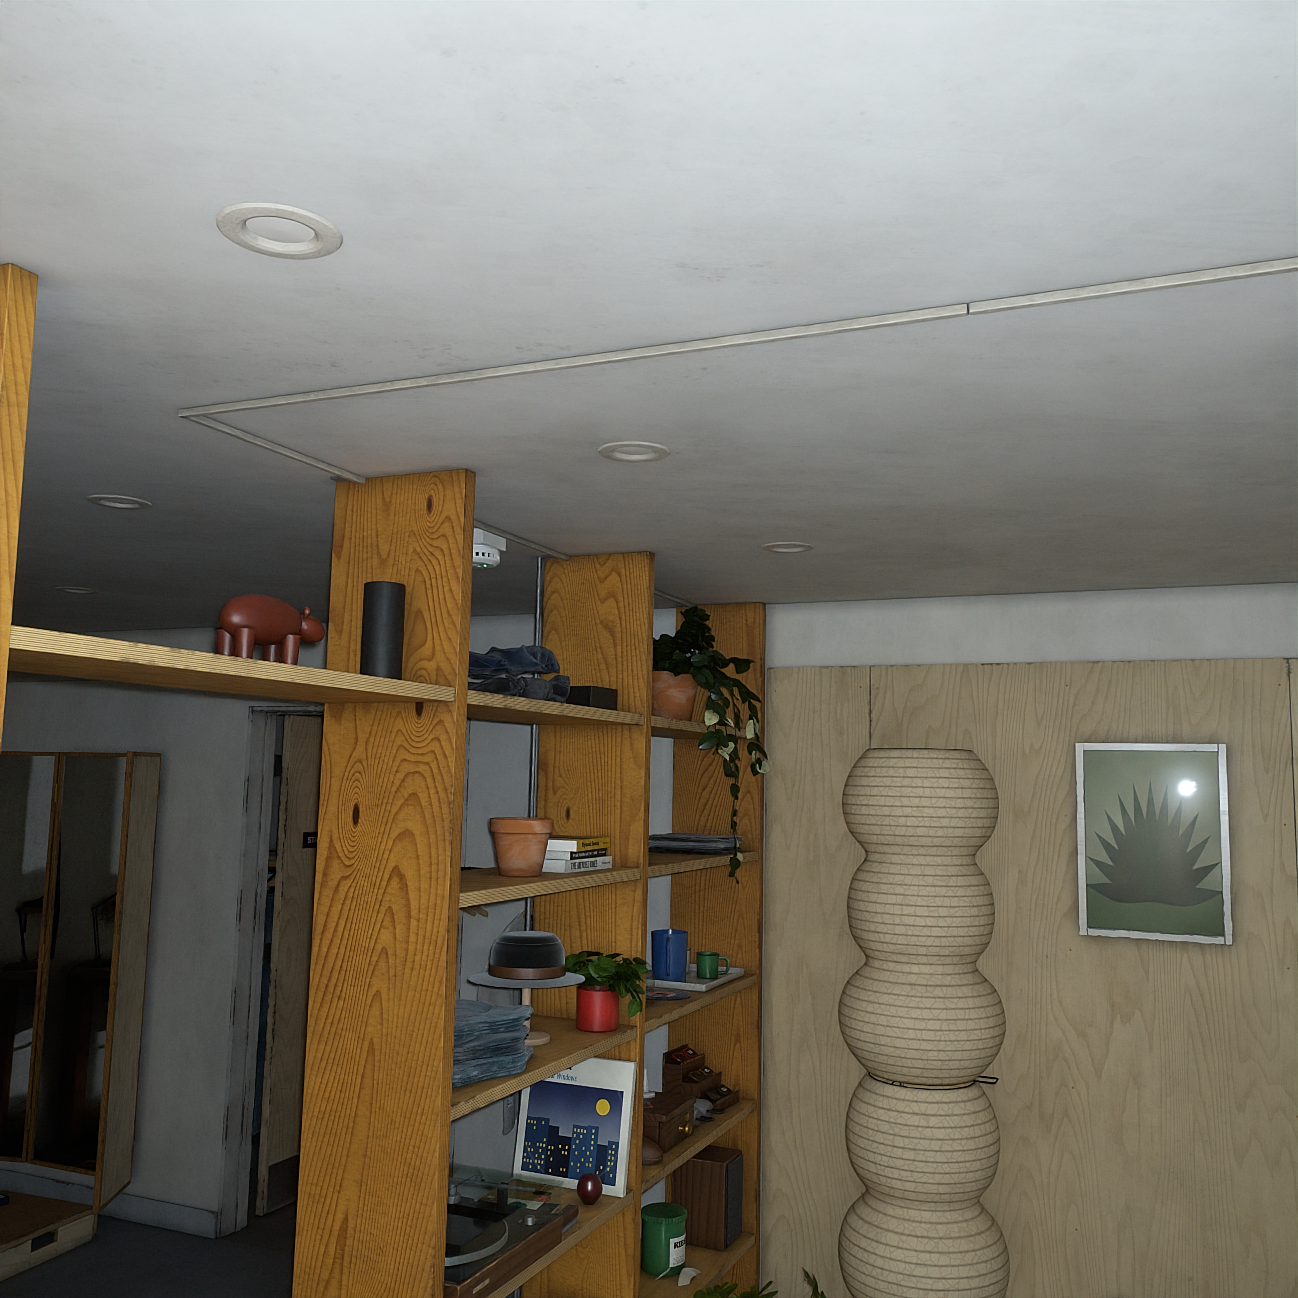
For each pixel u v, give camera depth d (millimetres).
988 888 3349
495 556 3009
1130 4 949
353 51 1030
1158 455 2213
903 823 3276
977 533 2923
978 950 3302
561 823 3247
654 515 2797
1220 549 3058
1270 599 3537
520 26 990
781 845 4035
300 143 1181
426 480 2439
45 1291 4280
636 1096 3076
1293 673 3484
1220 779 3487
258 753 5034
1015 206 1278
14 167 1244
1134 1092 3530
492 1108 4362
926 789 3265
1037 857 3707
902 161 1190
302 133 1163
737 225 1333
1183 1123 3471
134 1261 4546
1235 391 1854
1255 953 3445
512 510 2776
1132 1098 3530
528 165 1213
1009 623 3826
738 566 3436
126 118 1145
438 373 1843
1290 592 3518
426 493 2435
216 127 1156
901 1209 3228
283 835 5174
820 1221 3849
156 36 1017
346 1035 2369
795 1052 3940
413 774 2373
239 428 2162
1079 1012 3612
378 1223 2293
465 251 1413
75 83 1090
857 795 3378
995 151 1169
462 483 2403
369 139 1171
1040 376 1801
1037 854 3708
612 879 2983
